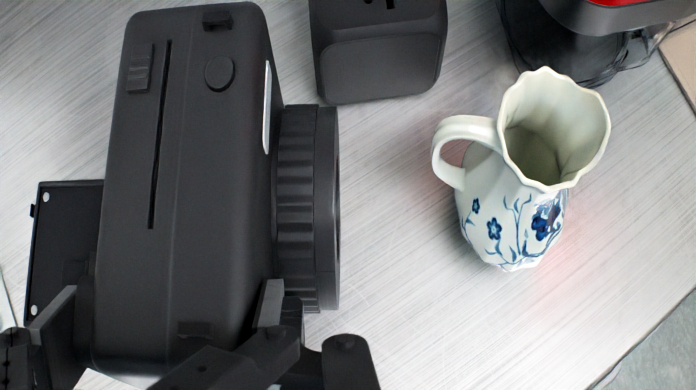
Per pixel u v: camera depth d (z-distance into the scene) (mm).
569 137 230
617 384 1137
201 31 195
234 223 177
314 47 274
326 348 143
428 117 316
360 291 292
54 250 297
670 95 317
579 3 231
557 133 241
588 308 286
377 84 303
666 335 1158
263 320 161
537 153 283
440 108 317
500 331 285
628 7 228
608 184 303
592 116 217
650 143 309
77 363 178
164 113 187
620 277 290
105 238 177
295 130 221
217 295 171
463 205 266
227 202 178
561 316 286
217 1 340
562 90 226
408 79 302
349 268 296
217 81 188
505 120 228
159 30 196
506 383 278
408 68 293
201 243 175
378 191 306
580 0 229
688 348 1147
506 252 256
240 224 177
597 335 282
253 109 189
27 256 302
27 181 314
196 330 163
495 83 321
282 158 215
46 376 157
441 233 299
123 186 181
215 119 186
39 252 297
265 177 202
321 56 276
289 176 213
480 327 286
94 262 291
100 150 317
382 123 316
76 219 301
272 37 332
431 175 307
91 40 338
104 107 325
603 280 290
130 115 187
